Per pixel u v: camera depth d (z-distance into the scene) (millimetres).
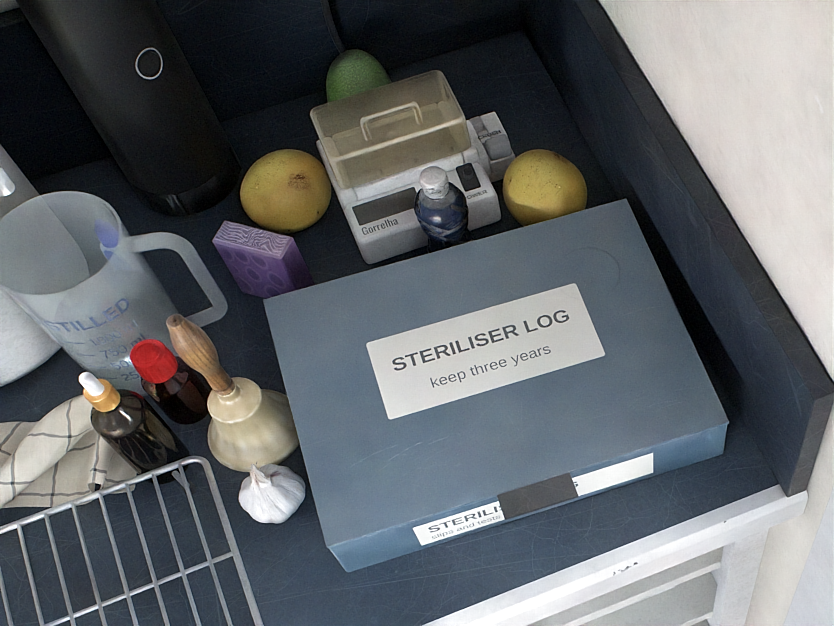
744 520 840
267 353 908
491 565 822
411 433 808
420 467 796
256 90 1006
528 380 827
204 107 880
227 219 971
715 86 702
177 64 832
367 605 809
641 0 771
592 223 892
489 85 1038
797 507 860
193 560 827
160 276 944
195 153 887
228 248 873
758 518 845
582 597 838
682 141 798
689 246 827
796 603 948
